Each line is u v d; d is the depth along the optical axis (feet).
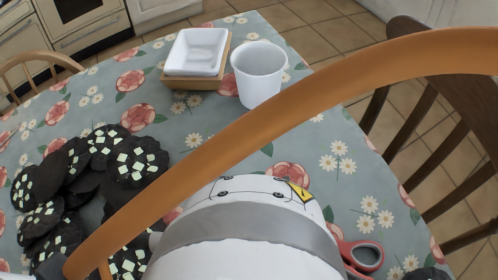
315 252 0.260
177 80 1.394
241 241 0.250
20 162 1.297
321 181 1.199
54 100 1.547
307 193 0.467
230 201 0.322
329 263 0.263
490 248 3.037
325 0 6.627
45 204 1.067
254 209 0.301
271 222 0.282
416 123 1.642
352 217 1.103
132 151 1.230
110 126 1.348
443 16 4.258
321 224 0.329
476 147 4.087
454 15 3.975
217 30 1.549
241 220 0.282
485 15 3.241
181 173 0.166
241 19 1.866
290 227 0.282
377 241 1.038
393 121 4.450
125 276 0.942
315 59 5.291
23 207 1.129
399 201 1.124
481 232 1.188
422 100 1.569
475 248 3.101
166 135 1.354
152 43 1.767
